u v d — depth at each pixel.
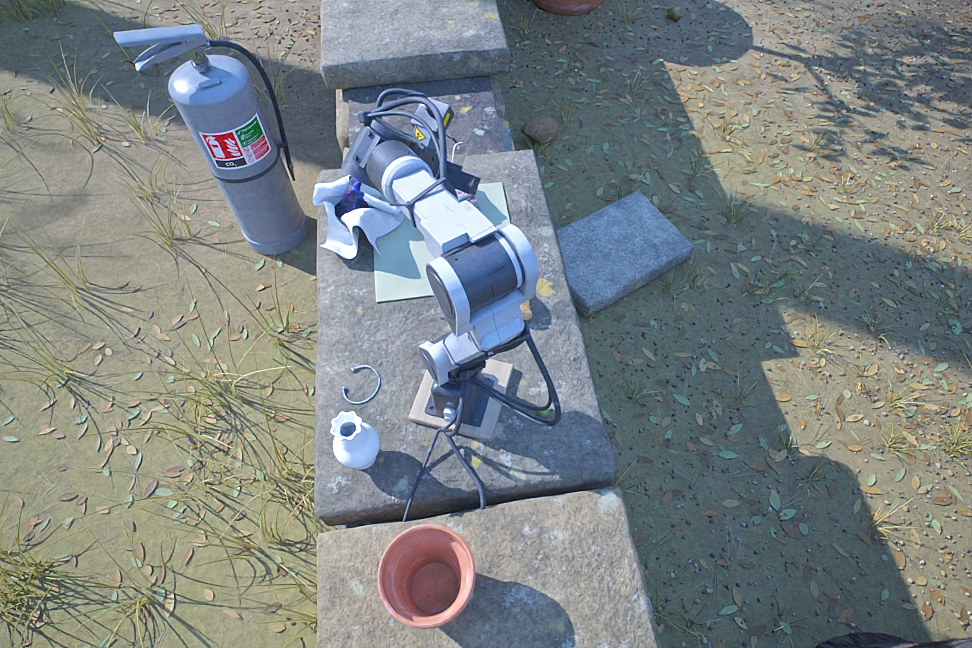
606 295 1.866
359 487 0.894
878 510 1.567
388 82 1.487
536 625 0.796
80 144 2.324
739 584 1.489
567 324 1.043
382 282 1.086
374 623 0.798
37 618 1.452
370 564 0.837
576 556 0.842
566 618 0.801
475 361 0.776
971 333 1.874
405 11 1.537
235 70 1.582
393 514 0.908
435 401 0.893
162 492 1.616
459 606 0.714
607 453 0.921
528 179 1.225
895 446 1.670
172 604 1.469
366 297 1.073
